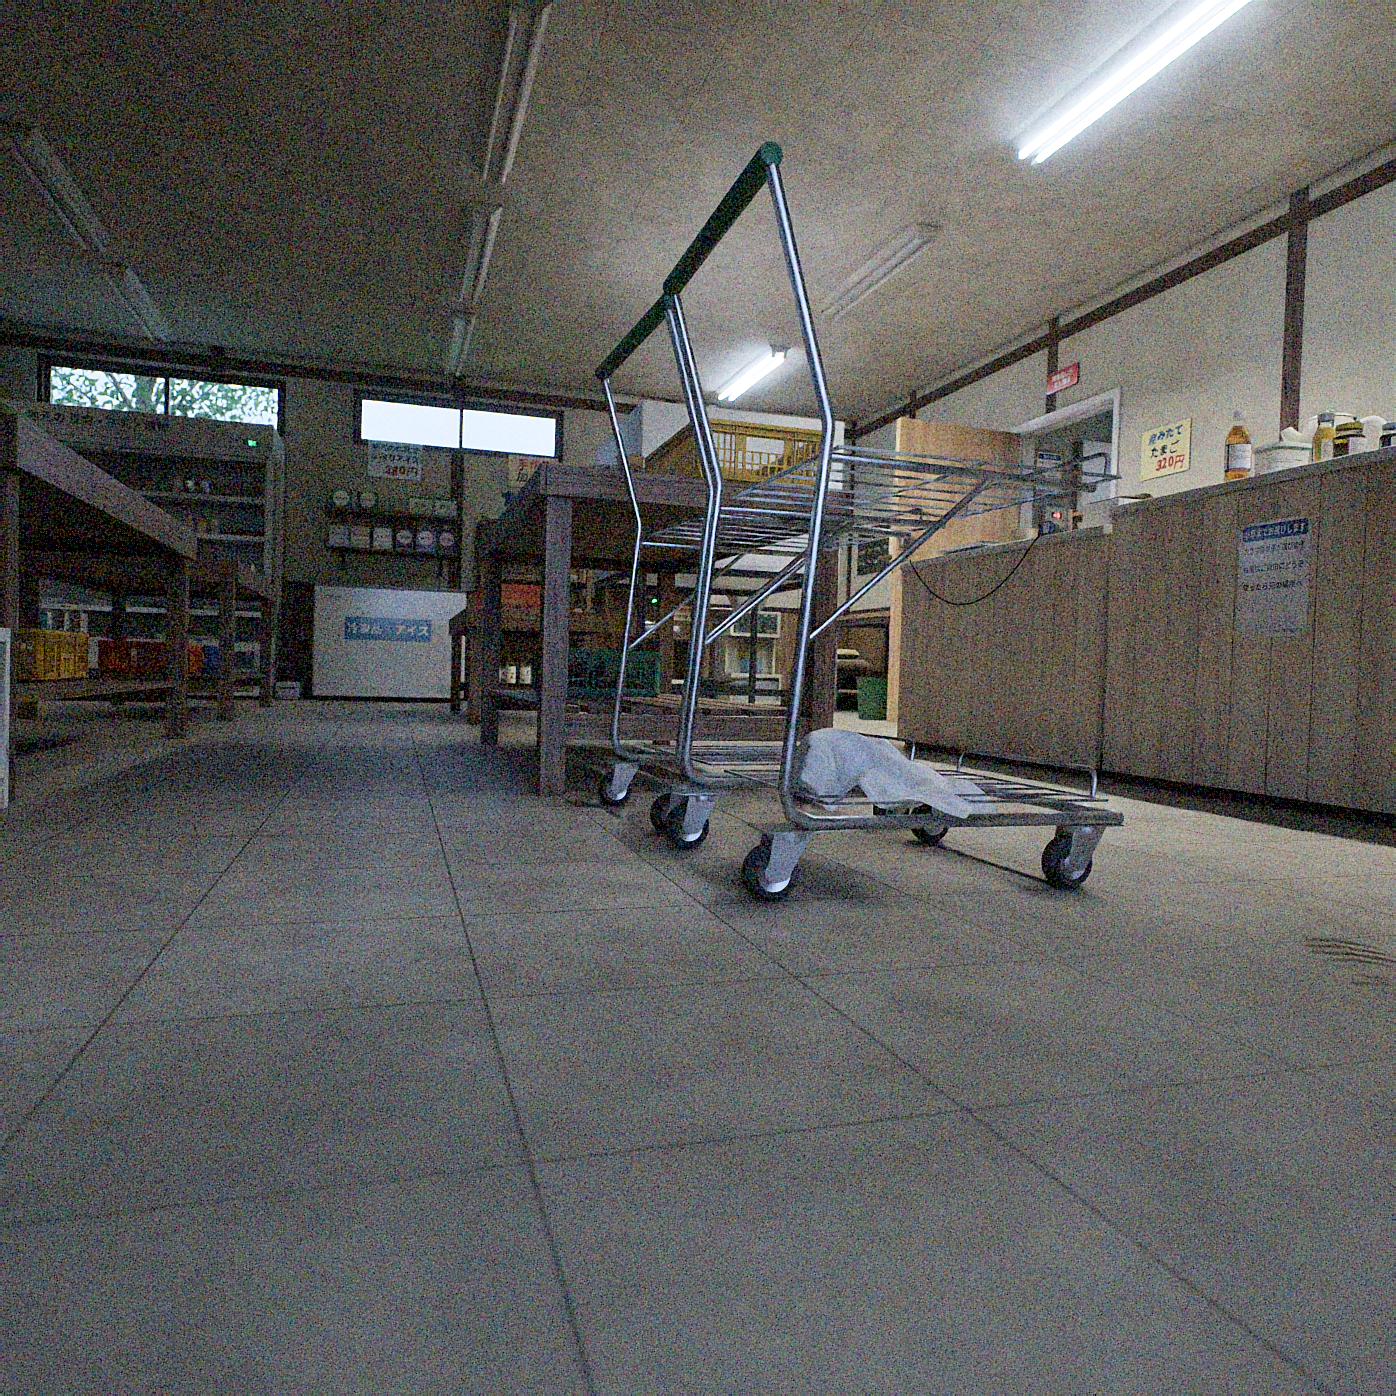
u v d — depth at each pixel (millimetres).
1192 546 2719
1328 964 1060
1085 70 3819
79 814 1798
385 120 4323
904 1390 407
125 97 4207
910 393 8192
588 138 4419
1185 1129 654
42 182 4897
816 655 2448
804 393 8306
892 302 6236
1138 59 3632
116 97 4209
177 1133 607
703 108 4156
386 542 7805
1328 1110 690
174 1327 430
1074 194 4789
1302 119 4102
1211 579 2654
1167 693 2795
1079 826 1386
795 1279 479
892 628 6455
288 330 7118
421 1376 406
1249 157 4407
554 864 1474
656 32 3671
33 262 6019
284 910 1155
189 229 5487
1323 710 2326
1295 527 2409
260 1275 469
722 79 3949
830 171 4642
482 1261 486
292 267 5973
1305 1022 872
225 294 6451
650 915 1184
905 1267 492
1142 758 2882
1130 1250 513
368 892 1258
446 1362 415
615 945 1051
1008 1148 621
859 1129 640
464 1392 398
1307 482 2381
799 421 5153
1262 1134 650
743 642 8601
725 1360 421
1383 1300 477
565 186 4865
